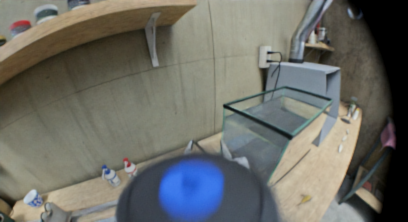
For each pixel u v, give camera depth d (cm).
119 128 50.7
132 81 43.4
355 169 59.2
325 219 54.0
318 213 21.9
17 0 15.4
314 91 37.6
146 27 33.9
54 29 16.7
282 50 57.9
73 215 38.7
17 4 16.2
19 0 15.8
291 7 43.3
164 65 44.2
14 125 33.4
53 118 39.1
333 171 29.2
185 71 47.8
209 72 51.3
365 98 42.7
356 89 49.8
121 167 61.1
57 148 44.9
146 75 44.0
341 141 37.5
